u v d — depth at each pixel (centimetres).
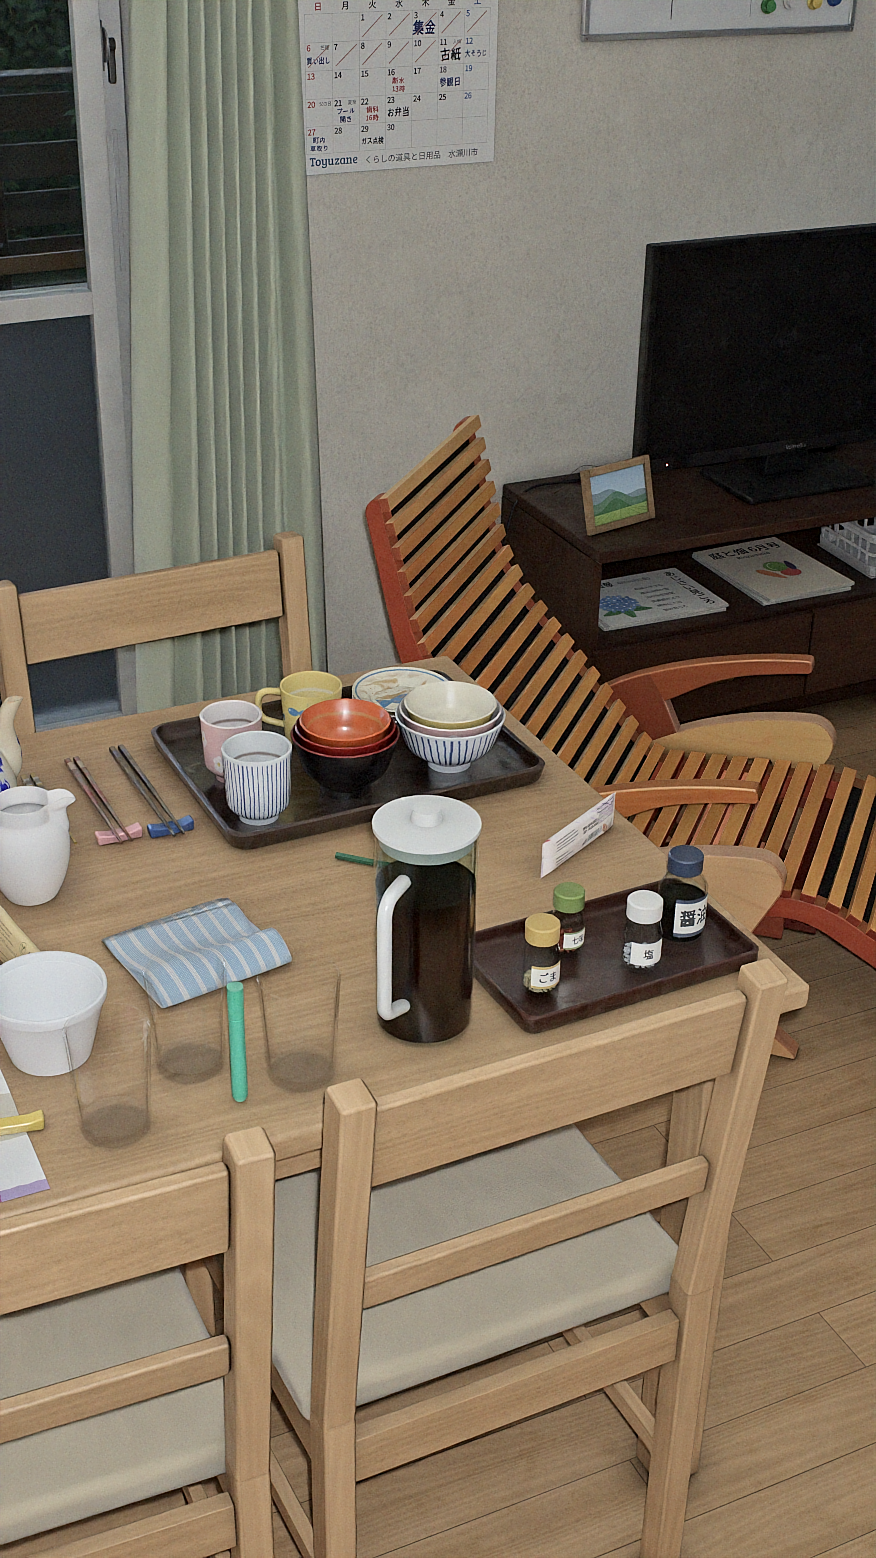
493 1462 226.2
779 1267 256.6
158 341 332.4
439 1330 183.7
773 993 165.3
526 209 365.4
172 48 311.9
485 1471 225.0
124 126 331.7
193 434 344.7
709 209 383.4
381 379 368.6
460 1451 227.6
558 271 374.8
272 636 376.9
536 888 202.1
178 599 251.4
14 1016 175.9
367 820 213.1
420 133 348.2
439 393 375.7
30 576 360.2
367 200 350.2
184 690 375.1
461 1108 156.1
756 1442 229.5
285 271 340.7
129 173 321.6
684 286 361.2
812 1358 241.8
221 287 334.2
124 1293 187.4
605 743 325.2
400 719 222.9
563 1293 188.5
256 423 349.8
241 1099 168.8
